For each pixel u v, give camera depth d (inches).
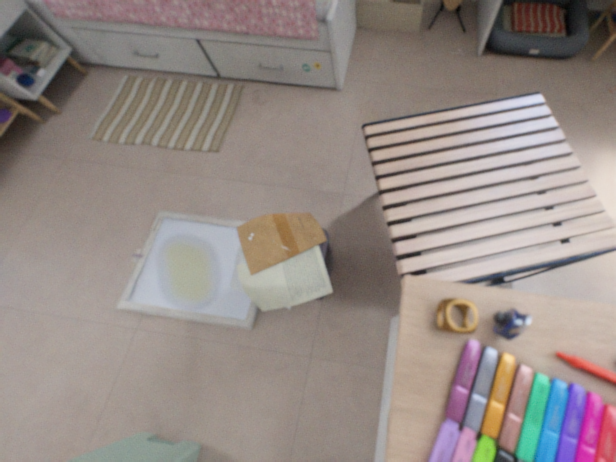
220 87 61.97
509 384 14.72
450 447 13.78
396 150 34.64
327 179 53.81
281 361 42.82
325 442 39.15
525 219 31.21
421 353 15.74
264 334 44.21
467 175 34.20
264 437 39.46
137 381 42.15
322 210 51.55
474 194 32.38
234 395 41.32
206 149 56.28
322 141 56.91
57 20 55.08
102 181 54.37
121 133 57.98
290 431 39.66
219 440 39.41
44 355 43.60
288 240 37.07
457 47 65.65
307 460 38.46
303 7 46.38
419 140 35.70
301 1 45.72
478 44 63.62
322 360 42.79
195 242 49.44
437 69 63.32
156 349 43.67
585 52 64.51
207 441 39.39
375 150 35.70
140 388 41.82
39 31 56.20
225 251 48.79
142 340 44.16
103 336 44.45
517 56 64.37
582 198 32.32
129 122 59.07
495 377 14.92
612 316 16.28
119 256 49.03
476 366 15.48
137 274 47.04
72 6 51.49
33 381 42.35
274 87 62.14
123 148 57.00
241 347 43.60
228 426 39.98
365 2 62.71
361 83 62.19
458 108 36.93
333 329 44.33
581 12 61.45
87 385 42.06
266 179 54.00
